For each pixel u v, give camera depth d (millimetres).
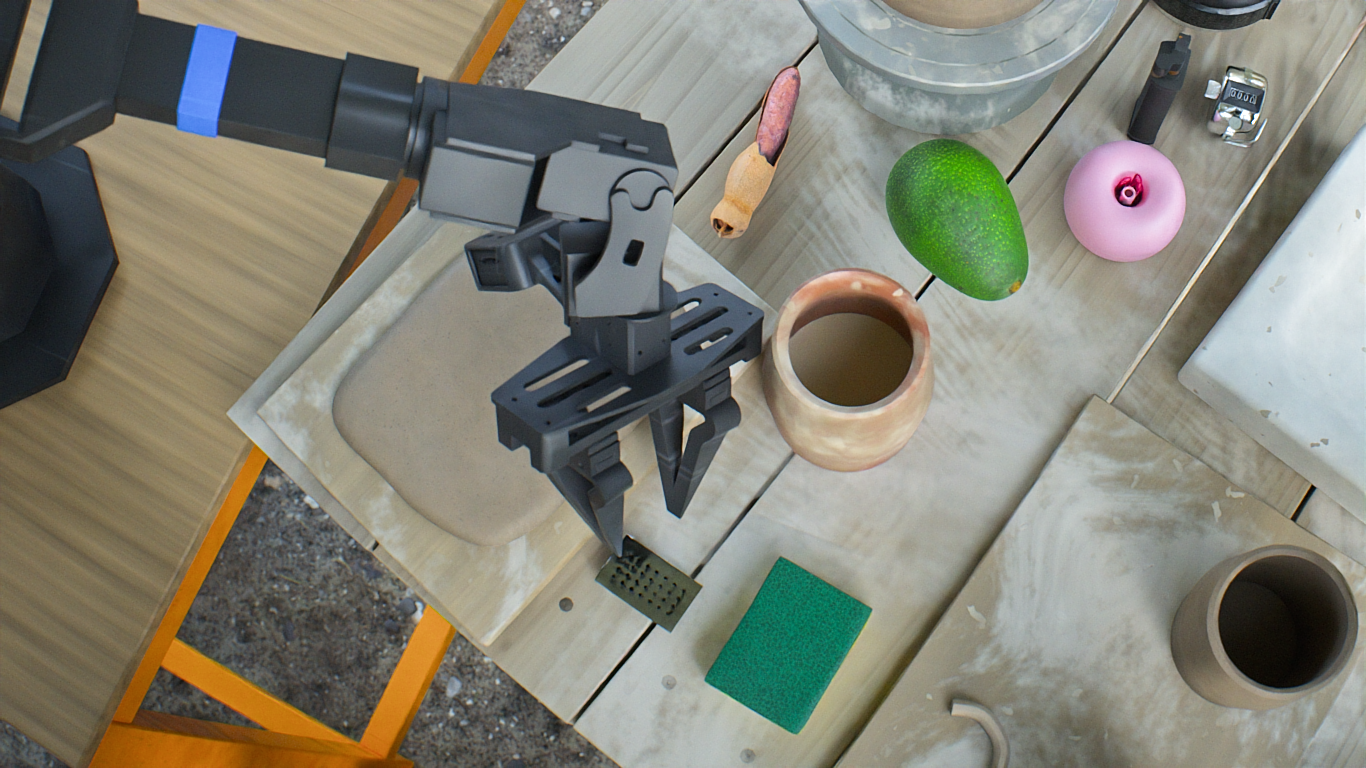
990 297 854
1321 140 952
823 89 946
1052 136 941
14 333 861
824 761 755
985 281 846
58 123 575
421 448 801
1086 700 768
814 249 896
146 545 819
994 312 885
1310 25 992
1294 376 838
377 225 953
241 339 887
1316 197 883
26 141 566
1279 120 957
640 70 944
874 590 802
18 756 1416
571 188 668
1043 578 800
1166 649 784
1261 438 844
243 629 1521
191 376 872
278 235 922
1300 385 833
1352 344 867
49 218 902
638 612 786
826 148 927
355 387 813
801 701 748
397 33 997
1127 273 902
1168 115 954
